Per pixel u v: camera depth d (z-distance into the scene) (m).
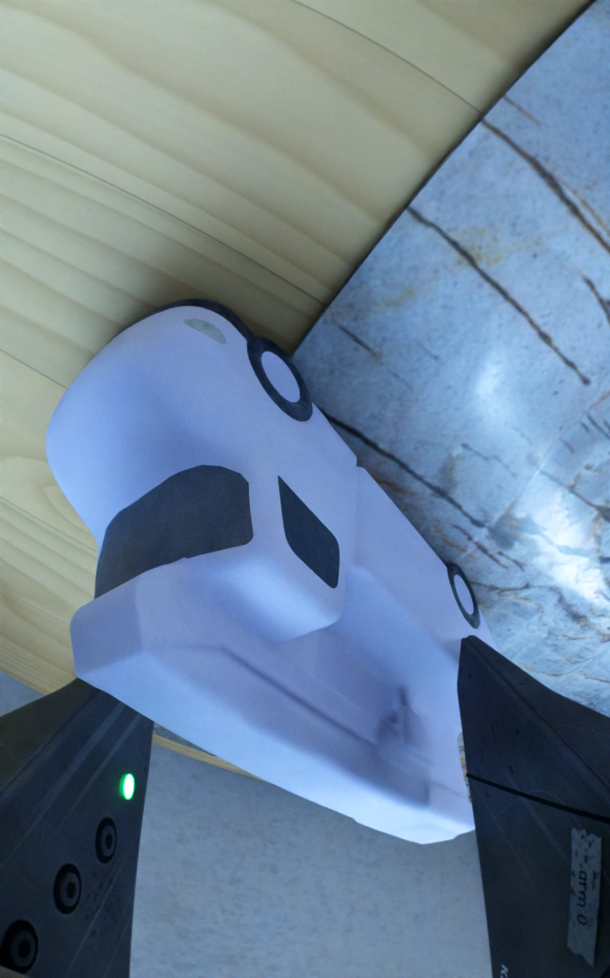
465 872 0.290
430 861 0.285
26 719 0.058
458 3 0.056
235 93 0.070
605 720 0.061
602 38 0.054
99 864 0.059
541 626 0.144
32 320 0.097
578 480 0.111
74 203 0.082
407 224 0.081
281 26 0.062
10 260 0.089
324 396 0.103
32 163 0.076
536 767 0.062
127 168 0.078
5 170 0.076
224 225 0.085
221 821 0.240
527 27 0.057
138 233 0.086
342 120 0.073
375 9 0.059
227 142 0.076
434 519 0.120
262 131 0.074
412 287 0.088
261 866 0.231
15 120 0.069
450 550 0.126
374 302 0.090
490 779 0.077
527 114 0.066
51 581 0.150
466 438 0.107
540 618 0.141
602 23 0.052
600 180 0.071
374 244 0.086
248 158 0.078
